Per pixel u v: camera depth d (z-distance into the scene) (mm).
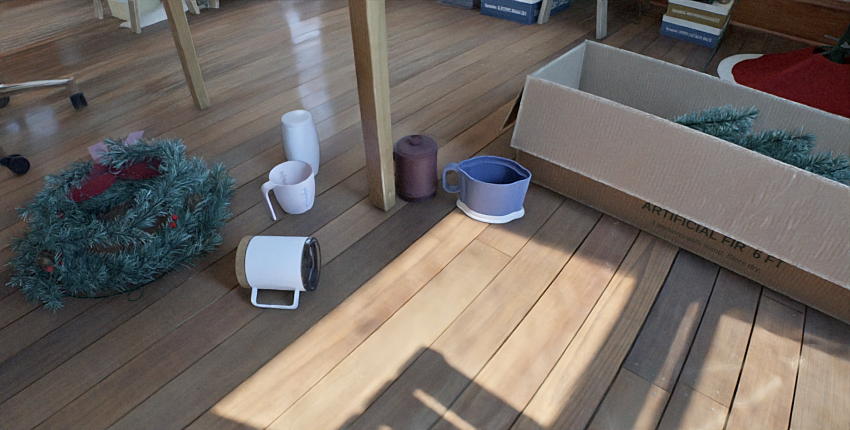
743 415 556
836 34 1760
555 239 847
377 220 899
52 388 602
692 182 723
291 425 576
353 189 978
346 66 1521
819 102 1286
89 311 719
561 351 658
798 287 693
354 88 1379
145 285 768
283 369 643
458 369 641
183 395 605
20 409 573
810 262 631
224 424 573
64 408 578
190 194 882
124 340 675
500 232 866
